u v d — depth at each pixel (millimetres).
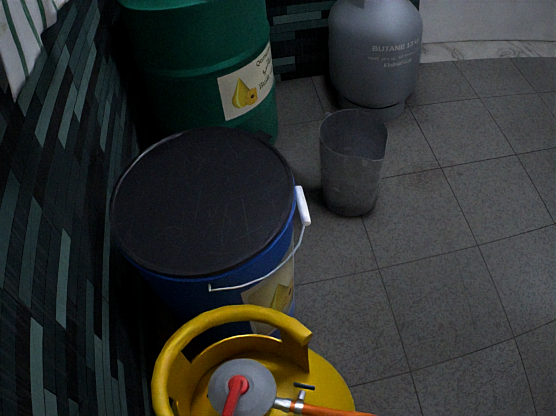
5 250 491
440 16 1754
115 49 1209
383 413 986
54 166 703
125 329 914
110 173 1030
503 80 1703
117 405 741
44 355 528
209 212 798
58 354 573
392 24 1266
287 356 656
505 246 1237
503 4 1720
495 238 1257
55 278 632
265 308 563
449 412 965
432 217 1320
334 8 1356
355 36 1299
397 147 1498
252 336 626
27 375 461
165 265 737
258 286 833
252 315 559
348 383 1043
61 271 661
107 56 1118
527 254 1212
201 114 1257
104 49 1093
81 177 831
